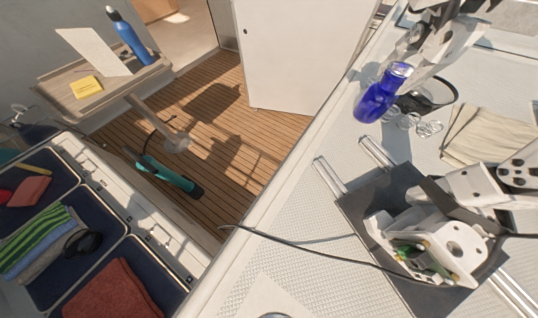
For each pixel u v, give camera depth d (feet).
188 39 7.798
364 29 2.669
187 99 5.618
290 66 3.531
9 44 3.163
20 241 1.871
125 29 2.305
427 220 0.531
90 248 1.890
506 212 0.457
